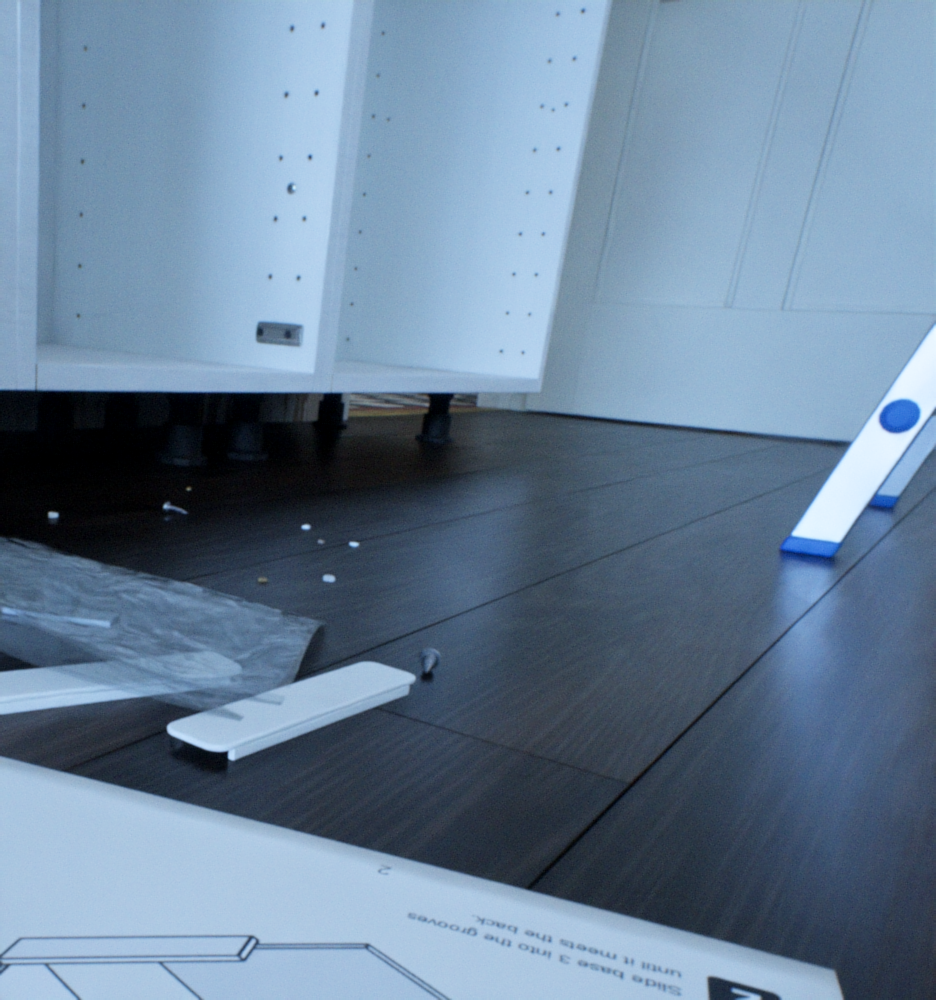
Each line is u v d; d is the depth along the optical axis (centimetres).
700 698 44.6
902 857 31.4
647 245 224.9
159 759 33.6
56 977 22.1
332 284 99.4
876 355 205.6
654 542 82.3
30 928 23.8
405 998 22.4
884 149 200.2
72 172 112.6
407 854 28.7
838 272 207.4
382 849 28.9
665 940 25.6
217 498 86.2
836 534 80.8
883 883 29.6
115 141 108.6
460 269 150.9
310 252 98.2
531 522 87.3
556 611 57.6
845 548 86.3
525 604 58.6
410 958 23.9
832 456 180.7
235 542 69.0
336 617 52.6
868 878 29.8
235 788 31.9
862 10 197.8
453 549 72.9
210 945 23.7
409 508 89.5
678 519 95.4
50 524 69.6
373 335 160.6
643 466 141.1
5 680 37.7
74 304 116.2
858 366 207.4
